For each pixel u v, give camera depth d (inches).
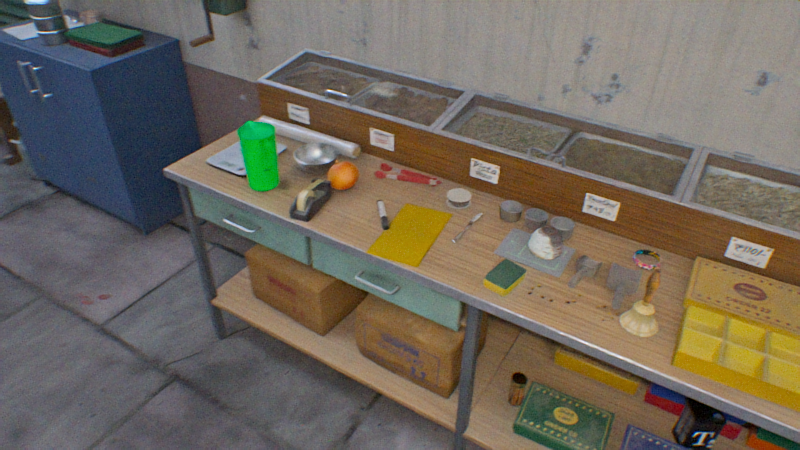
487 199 69.45
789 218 57.76
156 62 104.24
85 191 117.16
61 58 98.42
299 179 72.65
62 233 115.22
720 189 62.53
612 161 66.37
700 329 52.51
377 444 78.44
